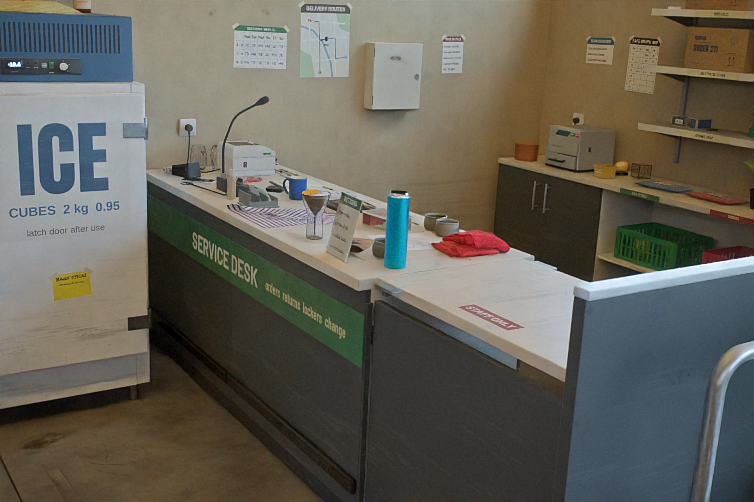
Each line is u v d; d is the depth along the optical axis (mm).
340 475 3090
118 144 3676
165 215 4357
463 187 5664
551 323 2522
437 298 2696
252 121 4798
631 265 4811
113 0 4274
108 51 3679
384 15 5070
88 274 3738
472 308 2618
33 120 3481
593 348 2117
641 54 5130
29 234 3574
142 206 3792
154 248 4553
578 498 2219
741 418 2514
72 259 3689
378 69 5030
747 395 2503
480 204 5770
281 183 4293
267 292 3478
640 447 2302
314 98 4960
